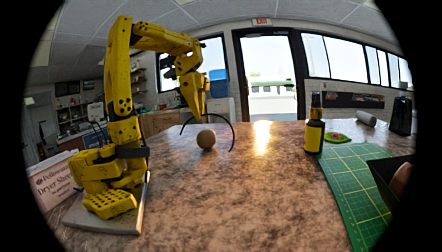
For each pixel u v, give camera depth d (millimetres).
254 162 237
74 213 68
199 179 203
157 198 154
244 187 171
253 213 121
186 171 230
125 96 124
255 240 84
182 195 164
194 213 130
